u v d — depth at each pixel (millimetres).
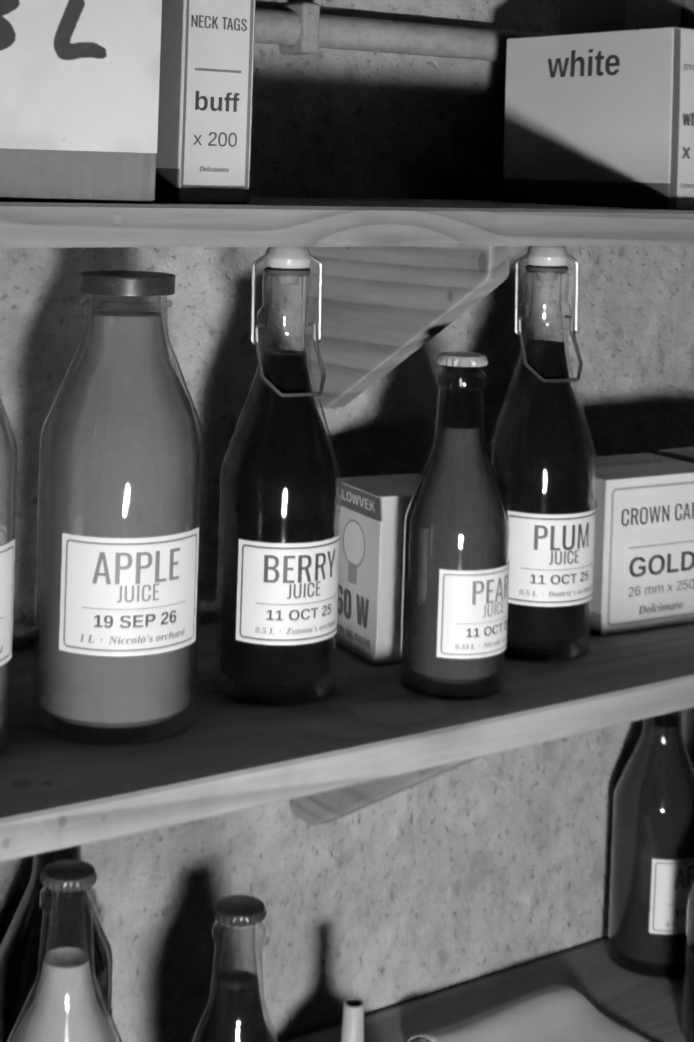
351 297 1065
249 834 1088
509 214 894
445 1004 1152
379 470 1146
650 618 1073
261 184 1093
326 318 1087
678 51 1000
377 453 1145
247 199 831
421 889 1167
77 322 1020
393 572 987
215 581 1074
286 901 1104
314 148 1116
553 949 1237
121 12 768
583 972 1203
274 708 898
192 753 824
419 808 1166
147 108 774
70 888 823
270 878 1097
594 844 1260
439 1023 1125
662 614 1077
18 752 818
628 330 1277
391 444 1152
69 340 1017
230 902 885
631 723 1281
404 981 1159
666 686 962
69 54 755
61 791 768
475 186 1193
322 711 895
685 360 1312
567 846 1245
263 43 1094
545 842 1232
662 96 1001
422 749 862
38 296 1006
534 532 998
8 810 743
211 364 1072
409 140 1161
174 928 1057
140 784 780
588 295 1254
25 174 746
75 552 837
